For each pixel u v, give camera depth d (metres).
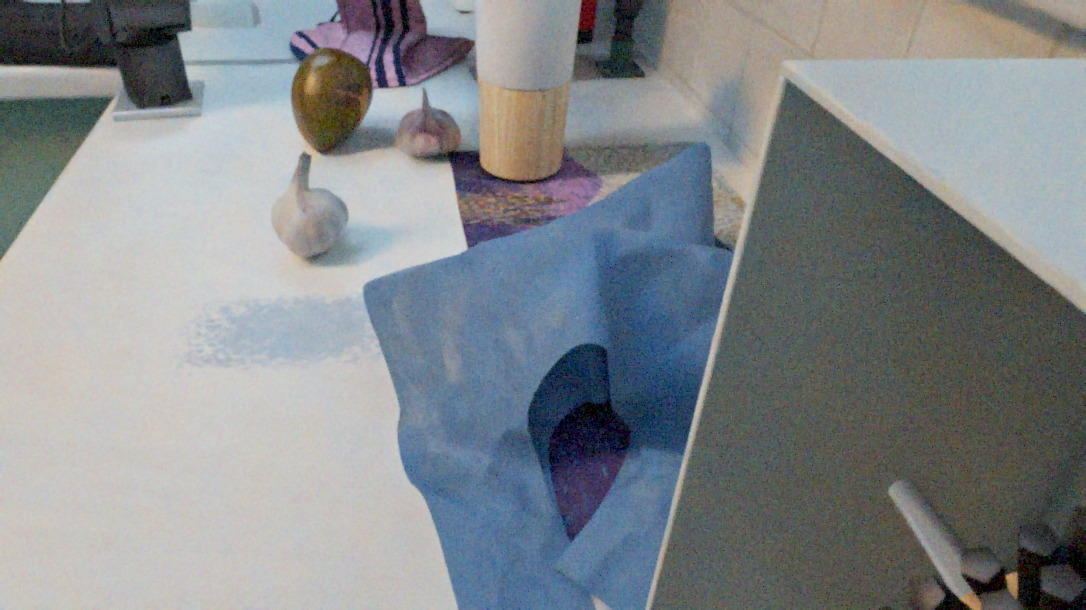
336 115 0.665
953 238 0.185
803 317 0.191
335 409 0.424
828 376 0.207
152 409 0.416
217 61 0.869
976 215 0.102
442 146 0.671
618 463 0.400
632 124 0.778
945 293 0.196
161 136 0.700
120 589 0.328
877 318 0.197
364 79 0.680
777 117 0.155
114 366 0.443
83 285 0.506
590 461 0.401
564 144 0.729
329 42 0.889
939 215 0.179
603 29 1.049
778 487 0.235
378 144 0.709
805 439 0.222
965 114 0.131
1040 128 0.127
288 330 0.477
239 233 0.569
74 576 0.331
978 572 0.114
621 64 0.891
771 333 0.193
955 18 0.437
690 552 0.248
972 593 0.131
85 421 0.406
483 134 0.646
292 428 0.410
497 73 0.598
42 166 0.927
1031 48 0.386
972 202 0.104
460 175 0.663
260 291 0.511
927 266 0.189
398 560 0.347
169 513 0.361
